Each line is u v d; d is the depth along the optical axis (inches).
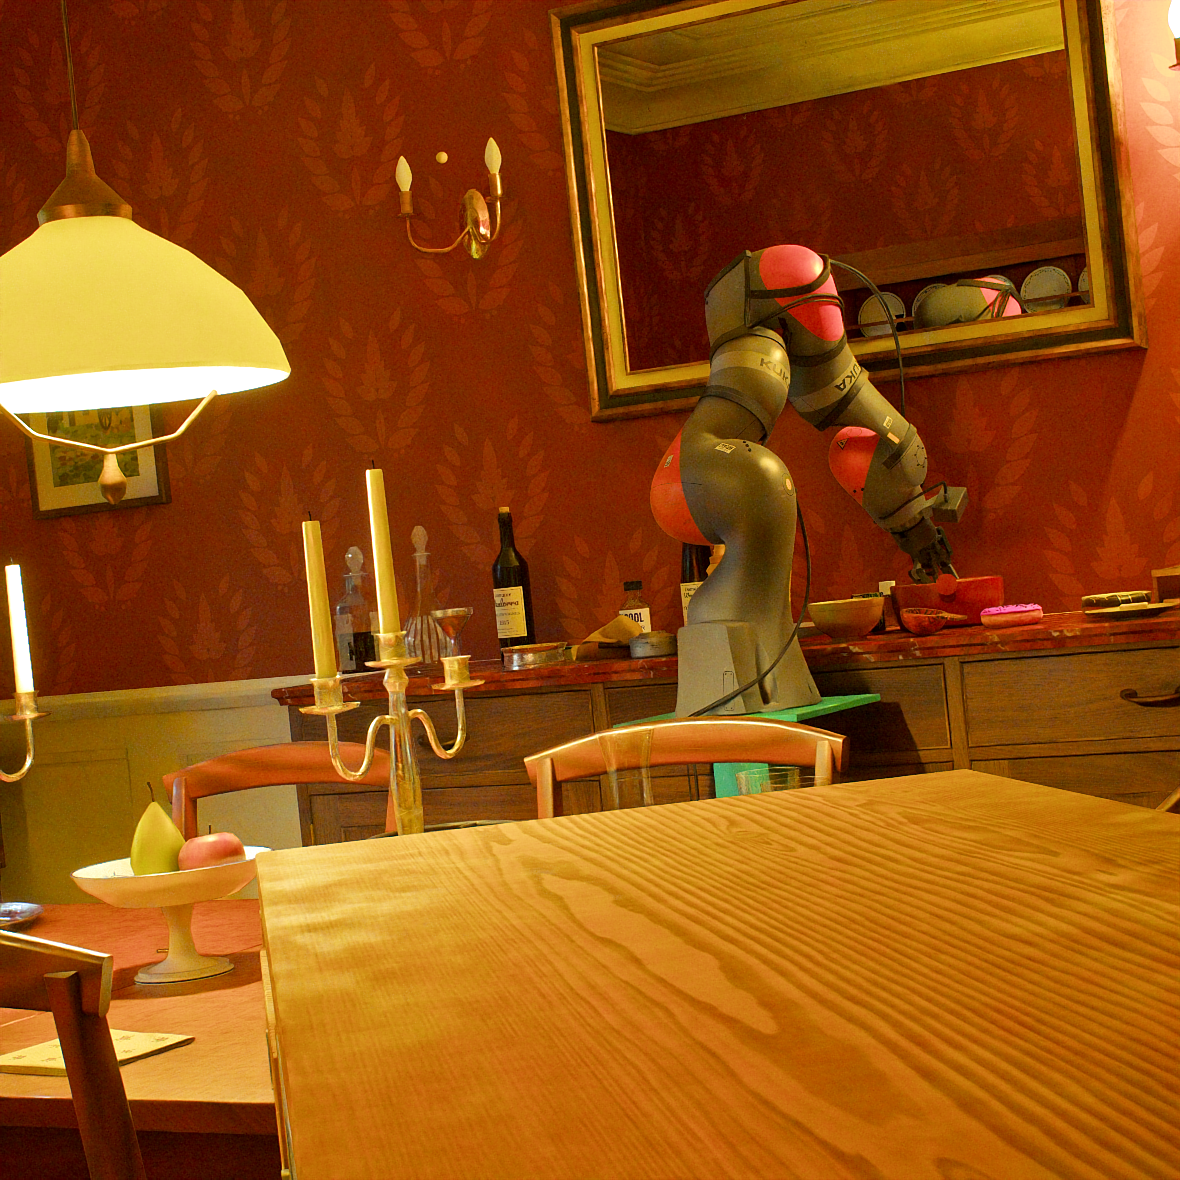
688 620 150.58
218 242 206.82
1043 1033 29.81
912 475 162.64
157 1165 80.01
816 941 38.56
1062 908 39.36
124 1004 95.13
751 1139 25.91
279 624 205.89
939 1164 24.09
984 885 42.81
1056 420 171.46
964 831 50.87
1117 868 43.23
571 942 41.06
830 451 164.61
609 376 187.42
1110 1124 24.99
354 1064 32.29
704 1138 26.17
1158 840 46.39
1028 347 170.96
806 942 38.56
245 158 204.93
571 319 190.30
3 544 220.68
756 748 118.70
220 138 206.11
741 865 49.01
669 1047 31.29
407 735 93.96
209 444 208.49
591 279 187.91
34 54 215.67
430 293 196.60
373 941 43.56
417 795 93.95
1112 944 35.56
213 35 205.87
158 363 94.49
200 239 207.74
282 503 205.03
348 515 201.77
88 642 216.38
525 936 42.28
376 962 41.04
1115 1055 28.18
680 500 149.22
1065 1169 23.43
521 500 193.46
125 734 214.87
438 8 194.72
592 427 189.91
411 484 198.53
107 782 216.19
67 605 217.34
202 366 95.69
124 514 213.53
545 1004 35.36
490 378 194.25
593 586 190.66
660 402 185.22
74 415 214.66
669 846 53.57
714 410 152.02
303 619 204.63
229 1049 83.18
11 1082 81.19
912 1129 25.63
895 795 59.48
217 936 112.06
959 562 175.61
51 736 219.13
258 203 204.53
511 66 191.70
